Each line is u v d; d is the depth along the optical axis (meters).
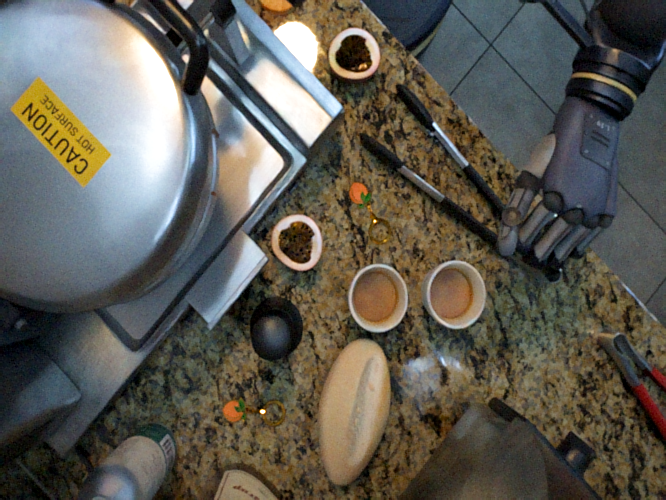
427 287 0.568
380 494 0.618
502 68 1.574
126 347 0.564
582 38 0.465
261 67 0.539
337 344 0.621
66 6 0.398
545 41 1.582
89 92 0.395
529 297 0.632
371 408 0.582
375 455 0.619
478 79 1.570
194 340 0.615
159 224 0.397
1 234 0.389
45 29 0.395
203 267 0.578
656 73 1.592
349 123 0.629
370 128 0.630
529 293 0.632
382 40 0.634
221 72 0.589
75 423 0.572
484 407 0.557
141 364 0.579
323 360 0.620
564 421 0.629
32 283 0.392
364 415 0.582
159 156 0.396
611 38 0.465
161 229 0.398
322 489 0.616
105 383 0.575
